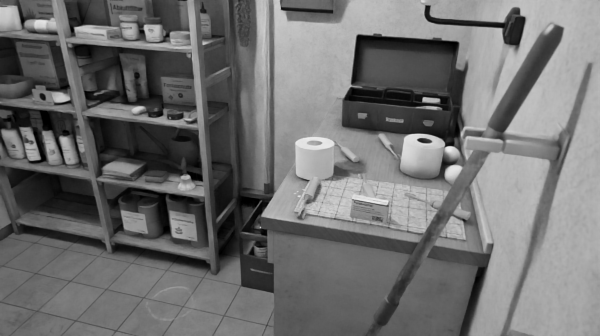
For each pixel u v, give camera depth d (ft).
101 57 7.027
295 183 3.796
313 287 3.534
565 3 2.192
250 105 6.734
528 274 2.169
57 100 6.347
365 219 3.251
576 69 1.929
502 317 2.497
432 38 5.634
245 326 5.948
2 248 7.337
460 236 3.105
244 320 6.047
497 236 2.856
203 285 6.669
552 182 2.023
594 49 1.772
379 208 3.170
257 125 6.860
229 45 6.175
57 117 7.410
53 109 6.220
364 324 3.575
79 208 7.979
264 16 5.869
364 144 4.679
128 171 6.539
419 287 3.264
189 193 6.294
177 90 6.467
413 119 4.897
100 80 7.231
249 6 5.959
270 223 3.301
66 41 5.655
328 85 6.272
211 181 6.177
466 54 5.616
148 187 6.426
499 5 3.903
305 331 3.788
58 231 7.842
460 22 3.273
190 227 6.803
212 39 5.955
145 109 6.164
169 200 6.726
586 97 1.783
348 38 5.903
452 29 5.526
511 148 1.975
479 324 2.999
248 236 6.181
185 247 7.007
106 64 6.512
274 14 6.012
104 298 6.345
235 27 6.236
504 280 2.561
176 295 6.451
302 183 3.801
